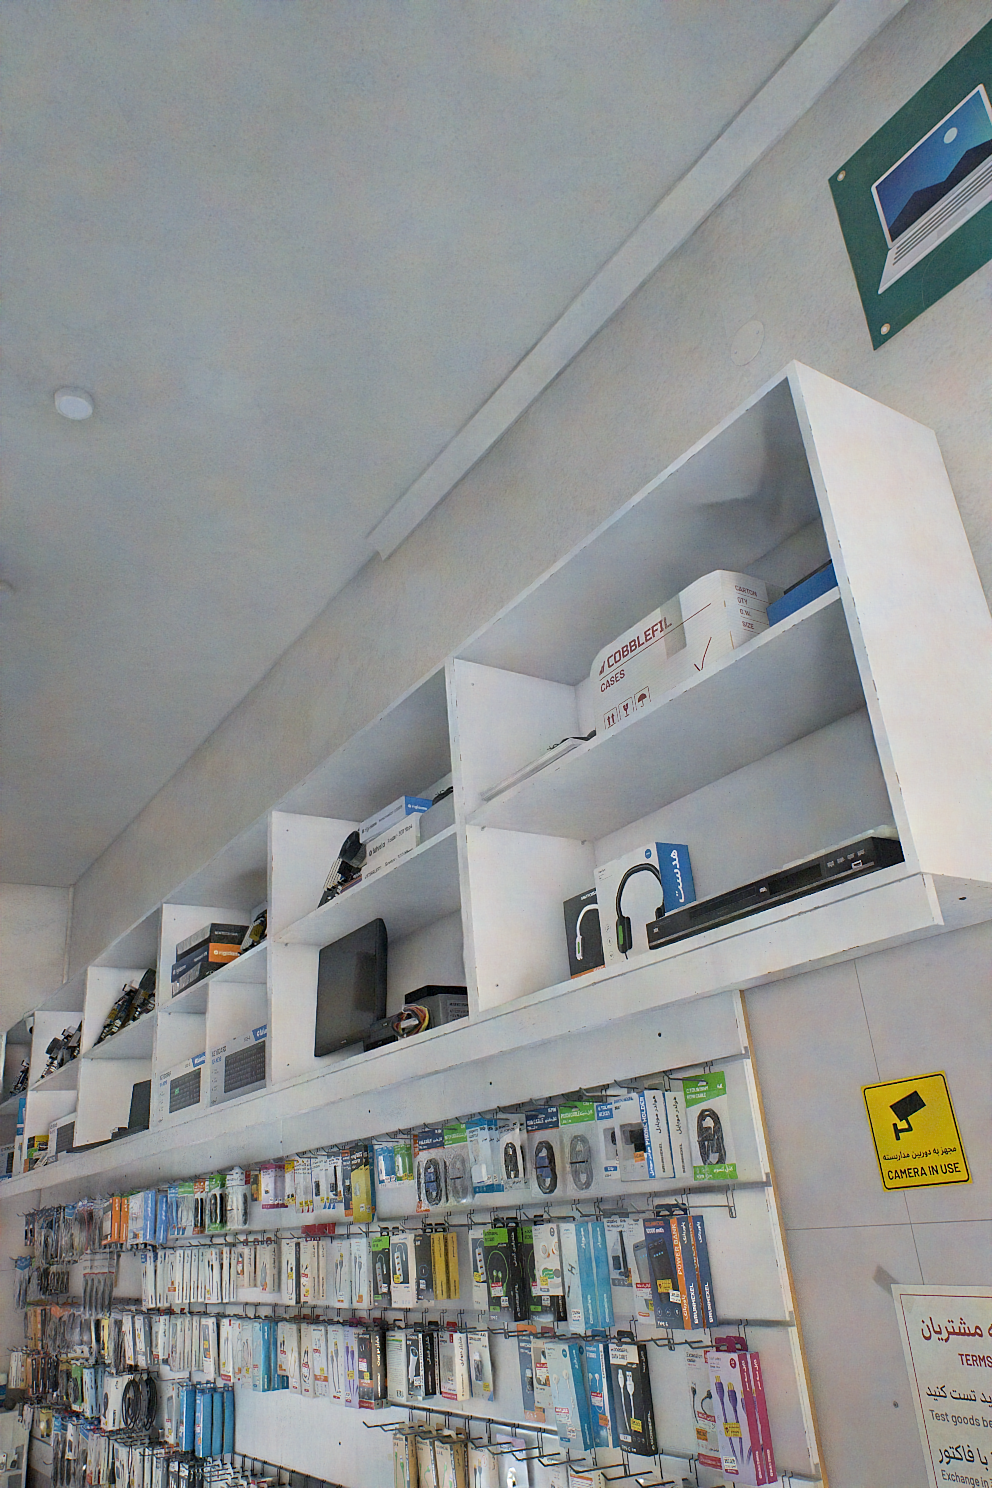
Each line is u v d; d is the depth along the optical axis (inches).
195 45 76.92
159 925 145.20
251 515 127.66
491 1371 88.31
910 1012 62.57
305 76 79.63
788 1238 67.24
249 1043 113.42
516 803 79.29
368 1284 105.26
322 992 109.68
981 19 69.84
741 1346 67.42
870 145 76.24
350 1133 115.27
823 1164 65.95
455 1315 93.77
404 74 80.11
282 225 91.25
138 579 138.00
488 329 103.86
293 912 113.88
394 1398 94.07
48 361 103.04
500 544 111.02
